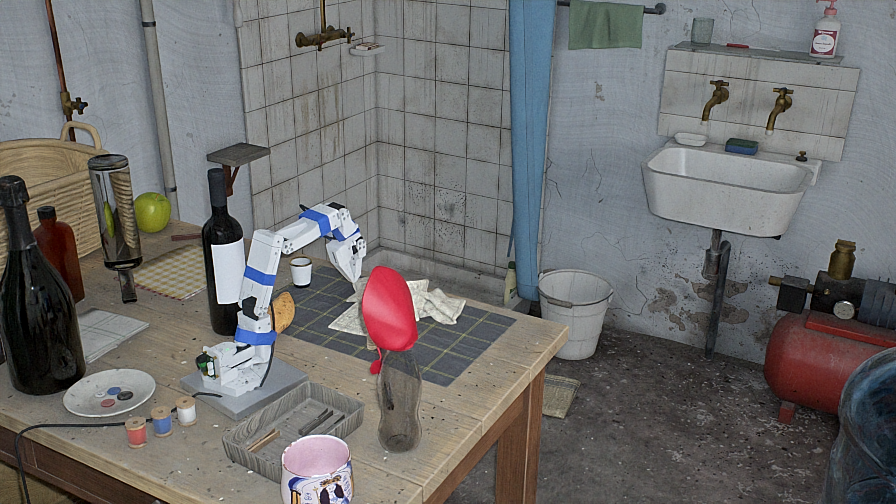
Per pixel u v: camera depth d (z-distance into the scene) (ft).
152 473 4.237
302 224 4.985
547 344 5.438
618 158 10.440
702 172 9.521
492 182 11.400
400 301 4.126
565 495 8.278
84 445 4.434
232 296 5.336
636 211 10.572
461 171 11.582
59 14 7.430
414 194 12.110
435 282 12.127
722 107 9.580
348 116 11.371
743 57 9.287
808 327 9.068
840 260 8.843
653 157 9.248
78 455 4.466
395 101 11.714
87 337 5.351
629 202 10.575
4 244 5.845
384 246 12.722
